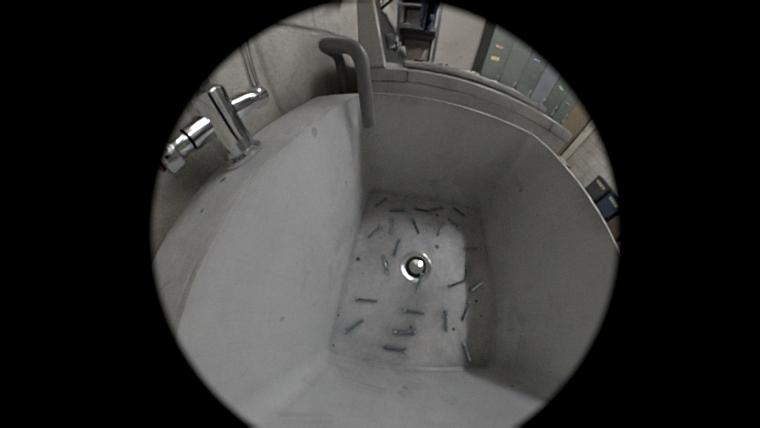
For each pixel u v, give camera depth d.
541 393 0.094
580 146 1.386
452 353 0.264
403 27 0.678
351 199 0.337
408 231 0.425
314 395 0.122
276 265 0.129
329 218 0.242
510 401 0.105
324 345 0.247
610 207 0.875
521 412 0.077
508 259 0.304
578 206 0.135
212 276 0.061
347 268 0.362
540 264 0.207
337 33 0.200
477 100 0.237
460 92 0.235
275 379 0.105
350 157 0.286
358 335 0.286
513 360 0.190
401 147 0.350
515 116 0.232
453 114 0.250
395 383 0.190
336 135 0.209
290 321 0.149
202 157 0.088
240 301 0.083
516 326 0.222
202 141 0.060
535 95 1.026
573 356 0.085
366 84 0.181
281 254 0.136
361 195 0.414
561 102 0.891
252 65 0.068
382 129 0.314
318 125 0.156
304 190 0.163
